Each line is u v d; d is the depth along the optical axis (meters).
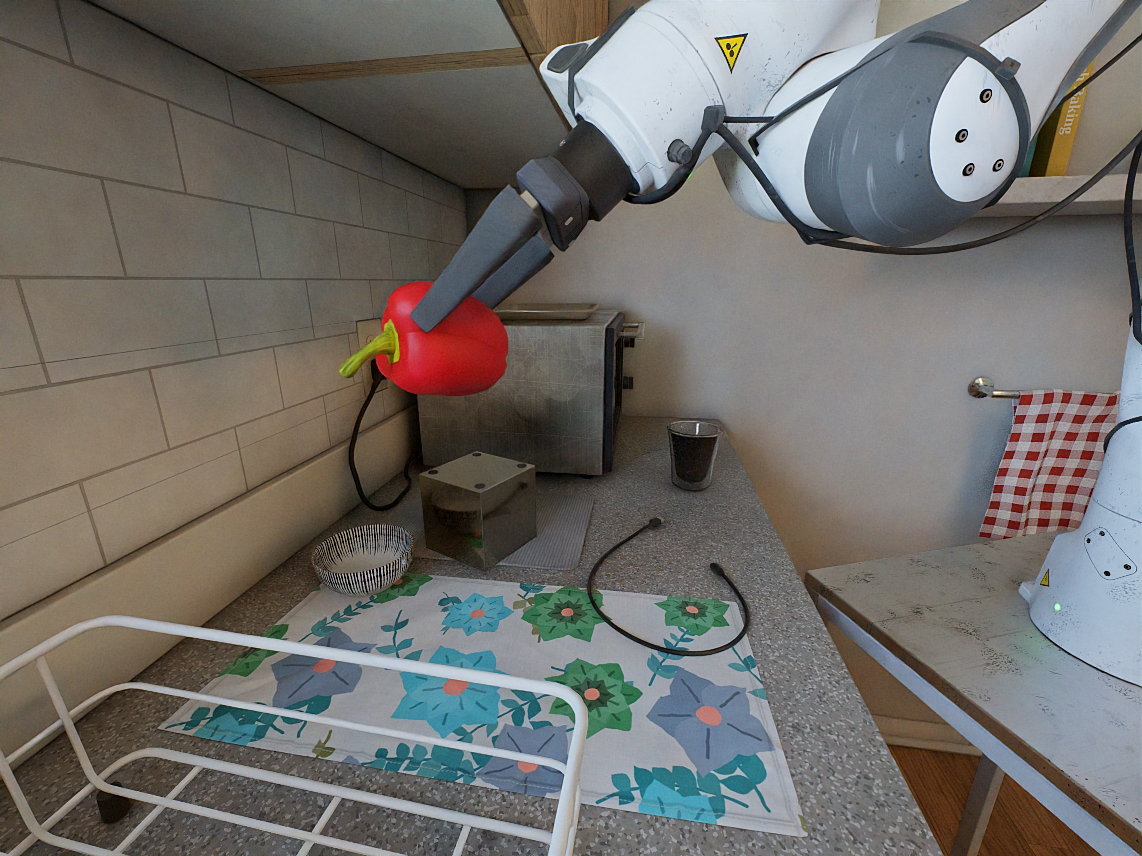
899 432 1.145
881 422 1.145
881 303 1.074
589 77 0.269
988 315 1.047
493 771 0.338
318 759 0.348
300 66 0.488
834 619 0.565
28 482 0.351
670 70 0.257
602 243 1.133
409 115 0.632
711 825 0.304
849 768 0.340
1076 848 1.110
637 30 0.262
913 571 0.601
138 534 0.430
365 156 0.745
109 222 0.396
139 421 0.427
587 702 0.393
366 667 0.430
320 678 0.418
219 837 0.299
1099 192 0.798
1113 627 0.443
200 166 0.474
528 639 0.463
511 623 0.484
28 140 0.342
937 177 0.225
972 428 1.116
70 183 0.368
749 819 0.307
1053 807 0.364
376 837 0.299
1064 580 0.487
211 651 0.451
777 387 1.161
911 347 1.089
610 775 0.335
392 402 0.857
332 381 0.689
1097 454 1.011
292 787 0.329
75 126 0.370
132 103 0.410
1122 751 0.371
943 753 1.334
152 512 0.441
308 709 0.388
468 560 0.576
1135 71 0.898
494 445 0.826
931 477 1.162
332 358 0.687
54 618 0.359
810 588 0.598
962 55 0.208
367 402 0.749
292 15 0.395
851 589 0.567
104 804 0.302
